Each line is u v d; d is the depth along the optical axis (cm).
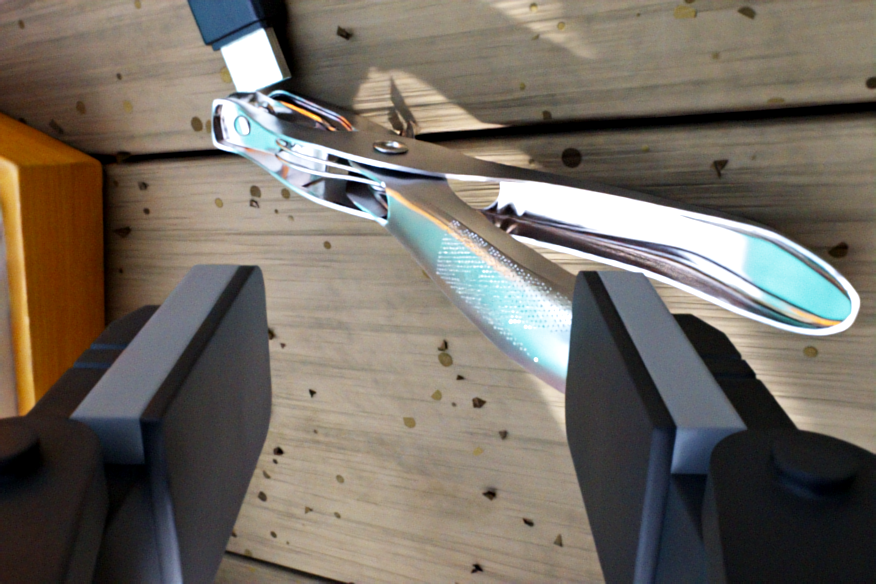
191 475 6.8
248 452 9.0
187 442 6.7
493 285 12.5
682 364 7.0
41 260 22.0
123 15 21.4
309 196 16.8
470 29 16.8
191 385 6.8
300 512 25.6
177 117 21.8
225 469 8.0
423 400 21.3
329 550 25.6
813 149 14.5
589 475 8.5
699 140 15.4
